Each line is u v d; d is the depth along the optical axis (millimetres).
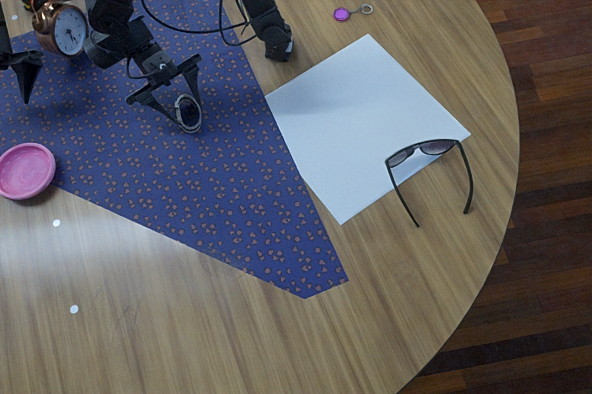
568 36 1838
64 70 987
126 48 799
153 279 798
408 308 755
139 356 748
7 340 770
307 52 975
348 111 911
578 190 1589
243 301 775
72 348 759
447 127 885
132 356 749
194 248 816
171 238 826
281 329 753
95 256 820
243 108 923
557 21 1870
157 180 872
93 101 951
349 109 913
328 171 861
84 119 935
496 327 1434
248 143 891
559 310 1442
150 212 848
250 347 745
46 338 768
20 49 1017
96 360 750
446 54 953
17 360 756
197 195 855
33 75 864
